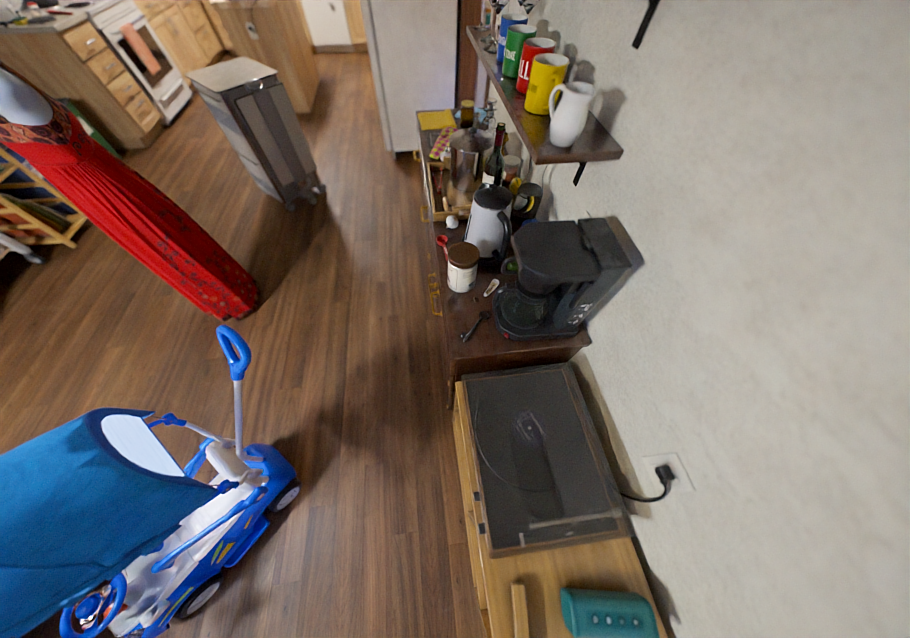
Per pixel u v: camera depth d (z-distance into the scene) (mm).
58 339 1749
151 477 635
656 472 582
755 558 437
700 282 479
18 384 1596
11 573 503
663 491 578
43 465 556
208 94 1786
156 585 968
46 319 1825
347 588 1153
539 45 727
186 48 3506
